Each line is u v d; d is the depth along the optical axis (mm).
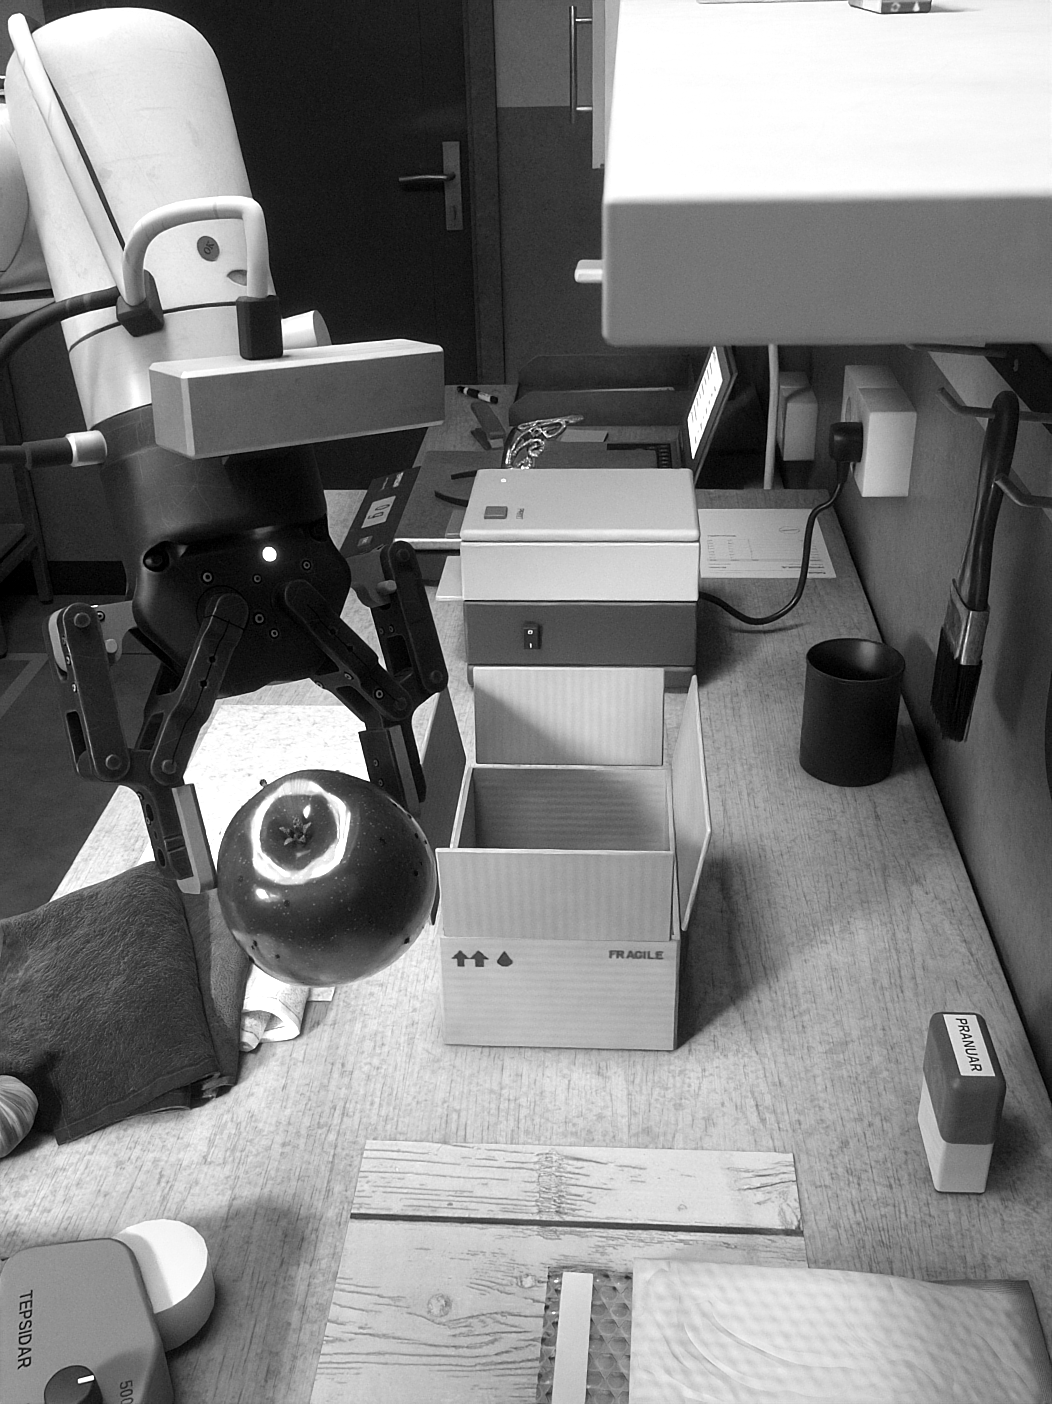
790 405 1910
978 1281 728
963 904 1019
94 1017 870
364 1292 737
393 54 3284
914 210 160
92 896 937
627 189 163
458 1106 855
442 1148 823
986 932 990
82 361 472
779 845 1091
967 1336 684
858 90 258
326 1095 866
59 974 900
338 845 462
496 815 1048
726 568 1568
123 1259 705
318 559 509
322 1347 708
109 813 1155
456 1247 761
